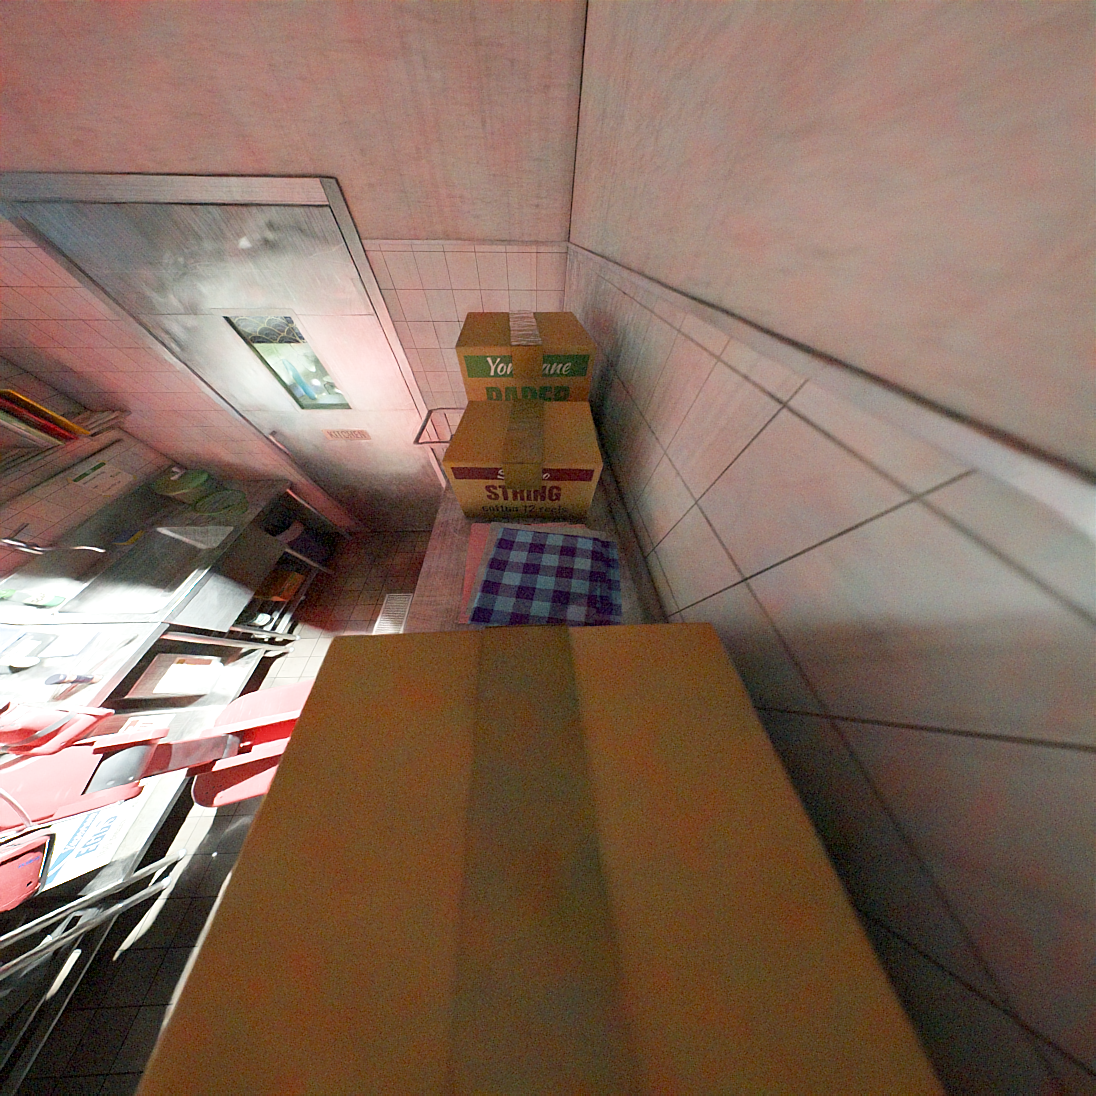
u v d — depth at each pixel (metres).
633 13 0.347
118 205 0.778
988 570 0.088
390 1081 0.074
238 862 0.099
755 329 0.173
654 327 0.309
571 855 0.099
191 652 1.566
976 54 0.089
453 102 0.654
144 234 0.828
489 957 0.085
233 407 1.345
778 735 0.166
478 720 0.125
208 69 0.612
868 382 0.117
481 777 0.112
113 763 0.767
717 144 0.207
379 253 0.878
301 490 1.927
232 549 1.413
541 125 0.683
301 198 0.771
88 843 1.009
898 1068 0.075
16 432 1.012
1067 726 0.076
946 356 0.098
